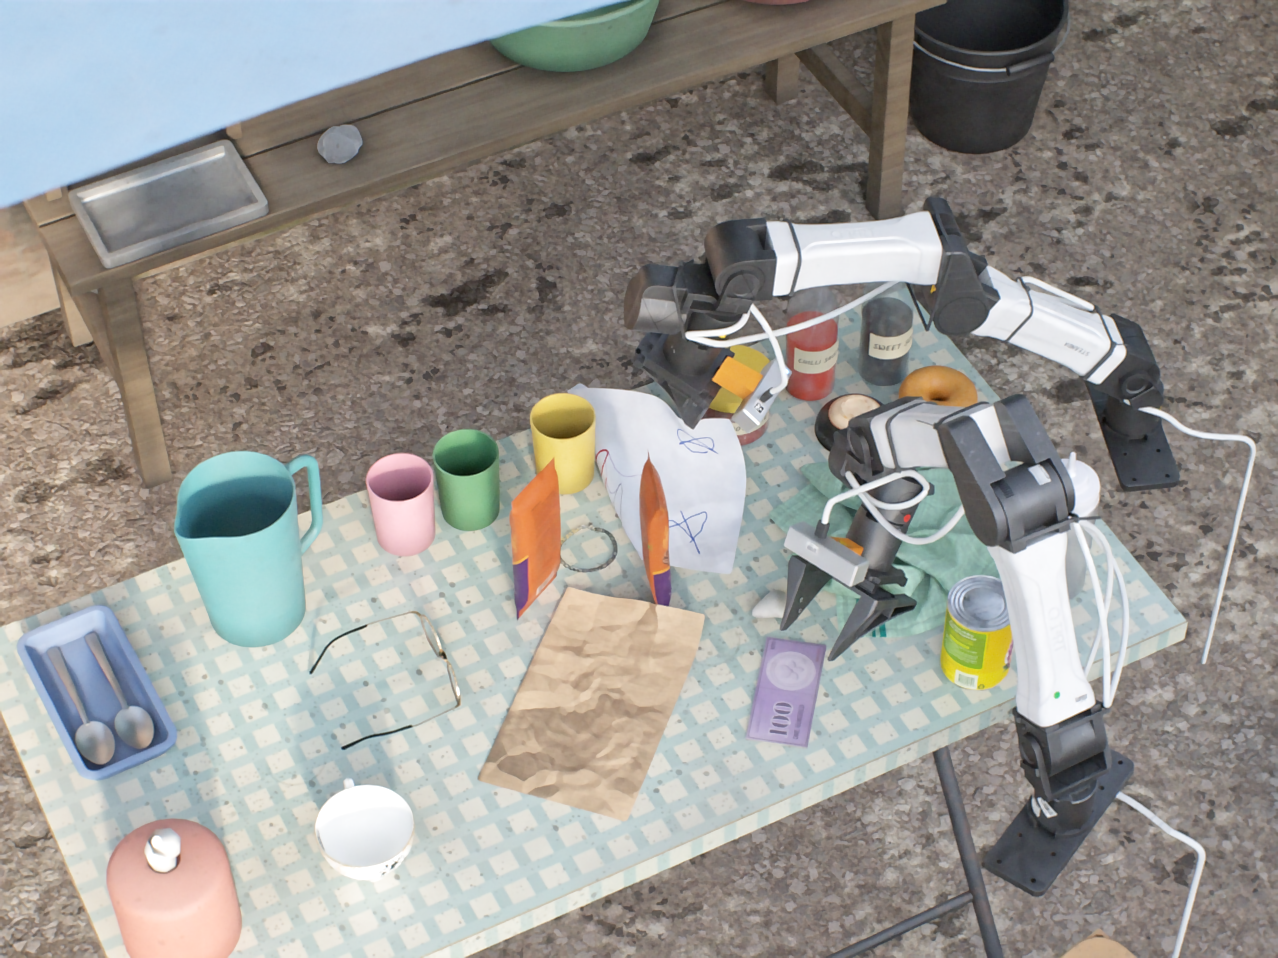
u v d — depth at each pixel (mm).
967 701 2745
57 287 4078
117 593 2856
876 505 2697
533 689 2758
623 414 2961
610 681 2765
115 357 3746
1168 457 2966
